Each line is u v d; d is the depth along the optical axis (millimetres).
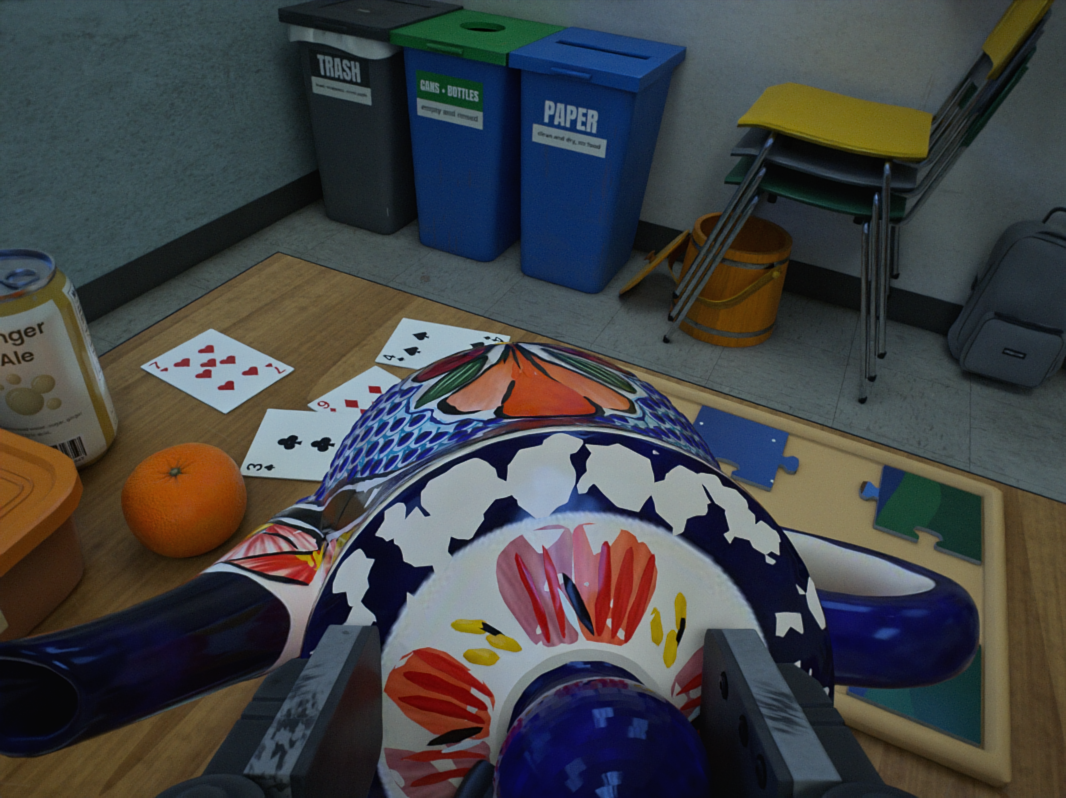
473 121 1995
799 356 1978
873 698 359
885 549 441
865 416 1793
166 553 393
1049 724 362
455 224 2217
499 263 2263
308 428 493
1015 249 1798
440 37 1914
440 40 1893
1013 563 445
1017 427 1801
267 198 2308
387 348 572
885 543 444
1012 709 368
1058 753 350
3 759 314
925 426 1778
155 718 335
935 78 1804
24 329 383
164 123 1886
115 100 1741
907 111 1798
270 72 2155
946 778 338
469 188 2123
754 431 514
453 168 2108
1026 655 393
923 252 2030
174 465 398
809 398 1834
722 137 2100
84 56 1637
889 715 349
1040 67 1700
